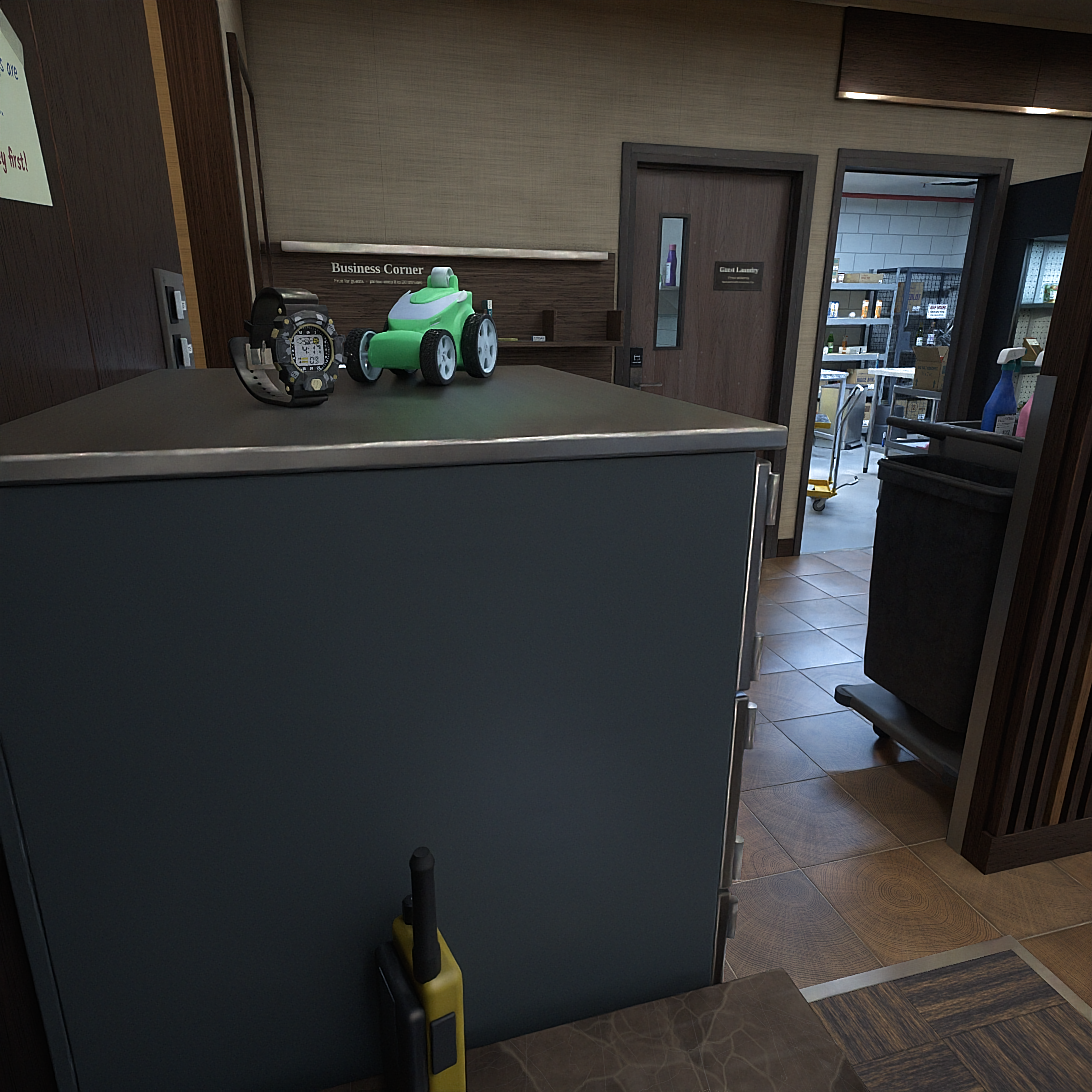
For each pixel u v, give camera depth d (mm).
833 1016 1505
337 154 3116
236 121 2244
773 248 3845
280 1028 463
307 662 400
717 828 517
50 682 367
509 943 495
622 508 426
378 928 462
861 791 2205
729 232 3756
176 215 2191
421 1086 403
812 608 3567
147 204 850
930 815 2104
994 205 4038
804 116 3621
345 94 3064
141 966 424
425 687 424
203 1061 454
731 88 3487
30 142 509
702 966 552
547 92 3272
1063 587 1688
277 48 2958
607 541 430
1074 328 1551
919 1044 1452
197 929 428
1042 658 1719
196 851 414
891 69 3653
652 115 3422
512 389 638
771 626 3357
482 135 3248
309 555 384
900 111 3750
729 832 527
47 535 348
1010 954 1657
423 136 3186
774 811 2112
